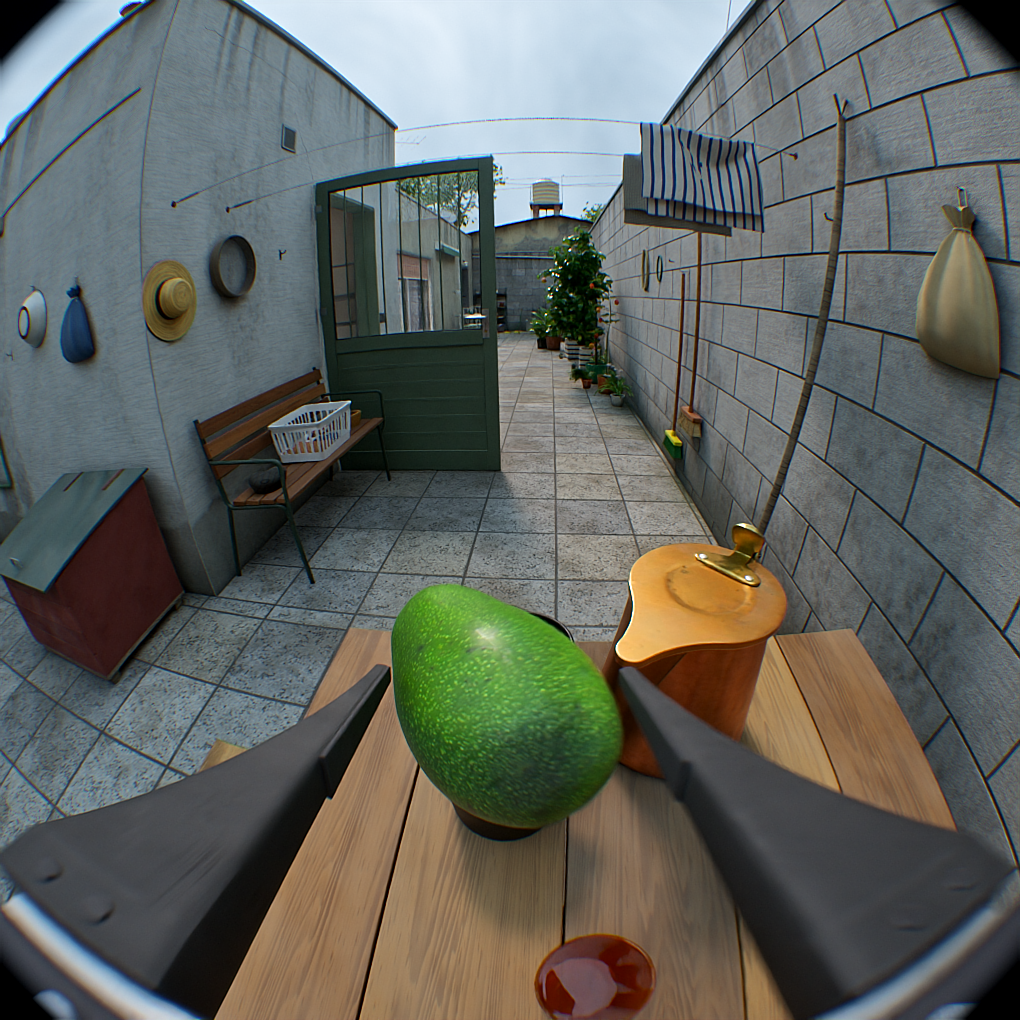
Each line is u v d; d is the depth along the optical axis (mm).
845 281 930
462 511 2535
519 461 3211
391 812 351
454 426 2941
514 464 3160
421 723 114
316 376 2587
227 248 1558
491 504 2606
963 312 459
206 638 1547
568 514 2479
